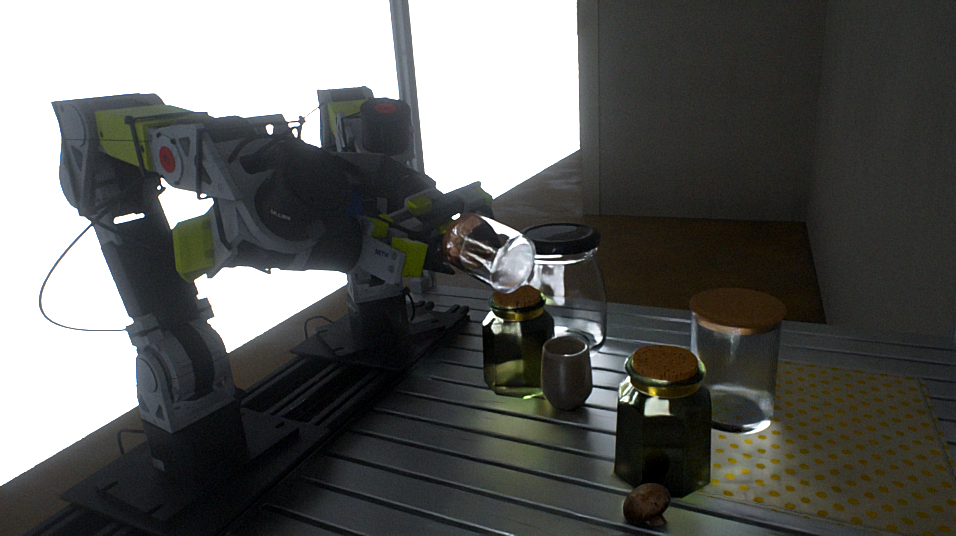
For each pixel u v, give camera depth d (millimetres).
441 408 838
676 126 4769
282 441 715
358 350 923
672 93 4705
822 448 698
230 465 671
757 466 676
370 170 503
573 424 783
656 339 990
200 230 488
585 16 4775
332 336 978
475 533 612
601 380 879
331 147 937
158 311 615
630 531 607
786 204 4628
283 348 3128
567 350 835
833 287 2829
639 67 4741
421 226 665
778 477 657
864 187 2211
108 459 2299
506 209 5646
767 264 3802
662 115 4785
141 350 638
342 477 711
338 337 972
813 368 867
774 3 4253
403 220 688
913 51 1617
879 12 2154
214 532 589
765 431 736
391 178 507
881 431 719
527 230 954
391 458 739
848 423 739
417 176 715
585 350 786
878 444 697
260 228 449
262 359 3023
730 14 4382
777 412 771
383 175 501
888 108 1888
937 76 1376
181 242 487
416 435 781
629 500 604
